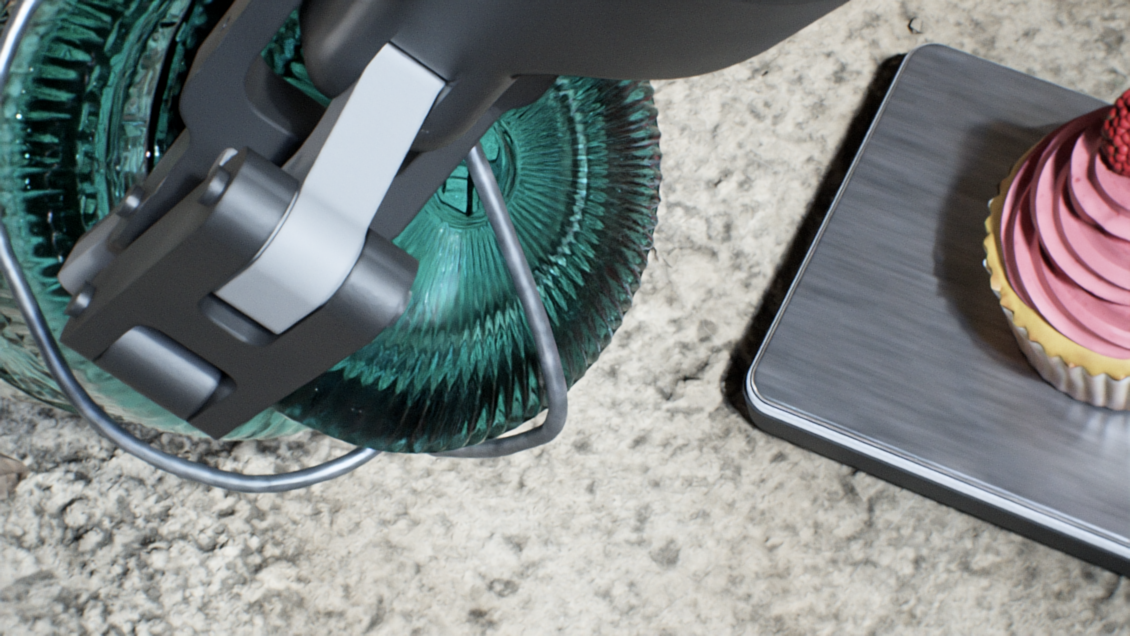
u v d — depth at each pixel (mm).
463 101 326
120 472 648
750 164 669
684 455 637
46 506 646
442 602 625
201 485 644
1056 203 579
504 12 307
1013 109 647
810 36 684
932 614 614
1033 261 587
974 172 640
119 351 354
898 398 616
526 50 313
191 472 461
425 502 637
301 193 316
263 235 313
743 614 618
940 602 615
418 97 327
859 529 625
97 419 454
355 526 635
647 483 634
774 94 678
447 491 638
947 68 654
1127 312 576
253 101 355
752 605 619
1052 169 584
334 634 624
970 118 647
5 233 445
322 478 470
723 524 628
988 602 614
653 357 649
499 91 326
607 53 310
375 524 635
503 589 625
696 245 661
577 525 631
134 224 365
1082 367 585
